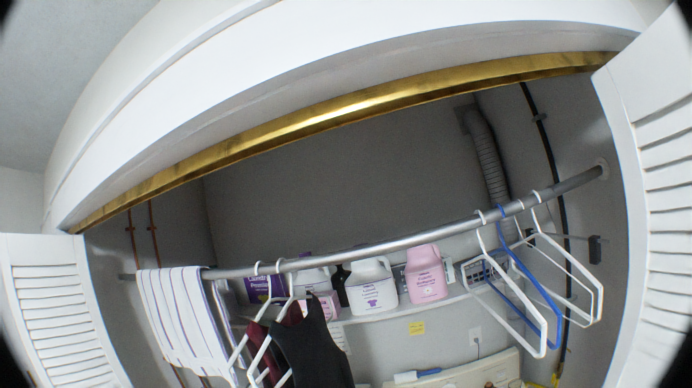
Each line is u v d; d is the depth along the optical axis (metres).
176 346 0.519
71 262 0.353
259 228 1.271
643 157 0.135
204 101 0.211
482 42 0.186
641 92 0.110
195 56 0.226
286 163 1.276
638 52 0.090
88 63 0.337
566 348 0.456
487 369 0.744
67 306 0.280
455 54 0.205
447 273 0.923
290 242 1.225
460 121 1.106
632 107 0.136
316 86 0.221
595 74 0.191
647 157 0.126
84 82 0.381
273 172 1.287
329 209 1.201
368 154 1.190
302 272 1.085
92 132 0.271
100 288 0.519
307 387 0.363
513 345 0.818
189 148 0.266
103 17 0.256
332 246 1.178
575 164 0.465
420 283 0.823
